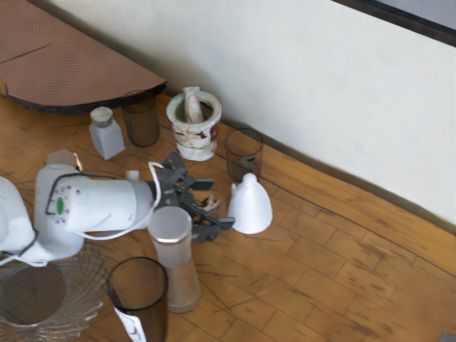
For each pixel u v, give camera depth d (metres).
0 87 1.391
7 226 0.798
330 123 1.221
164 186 1.022
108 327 1.080
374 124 1.156
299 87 1.209
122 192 0.995
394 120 1.122
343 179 1.302
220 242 1.181
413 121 1.098
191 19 1.266
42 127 1.368
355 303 1.087
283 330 1.060
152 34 1.369
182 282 1.034
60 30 1.455
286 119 1.288
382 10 0.949
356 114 1.166
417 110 1.078
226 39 1.243
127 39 1.433
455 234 1.212
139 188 1.018
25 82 1.372
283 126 1.307
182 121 1.300
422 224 1.185
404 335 1.053
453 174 1.121
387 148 1.174
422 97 1.055
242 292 1.113
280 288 1.111
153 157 1.314
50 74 1.384
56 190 0.973
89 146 1.338
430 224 1.185
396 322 1.066
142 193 1.015
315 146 1.288
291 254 1.155
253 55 1.227
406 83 1.056
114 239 1.190
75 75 1.383
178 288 1.041
